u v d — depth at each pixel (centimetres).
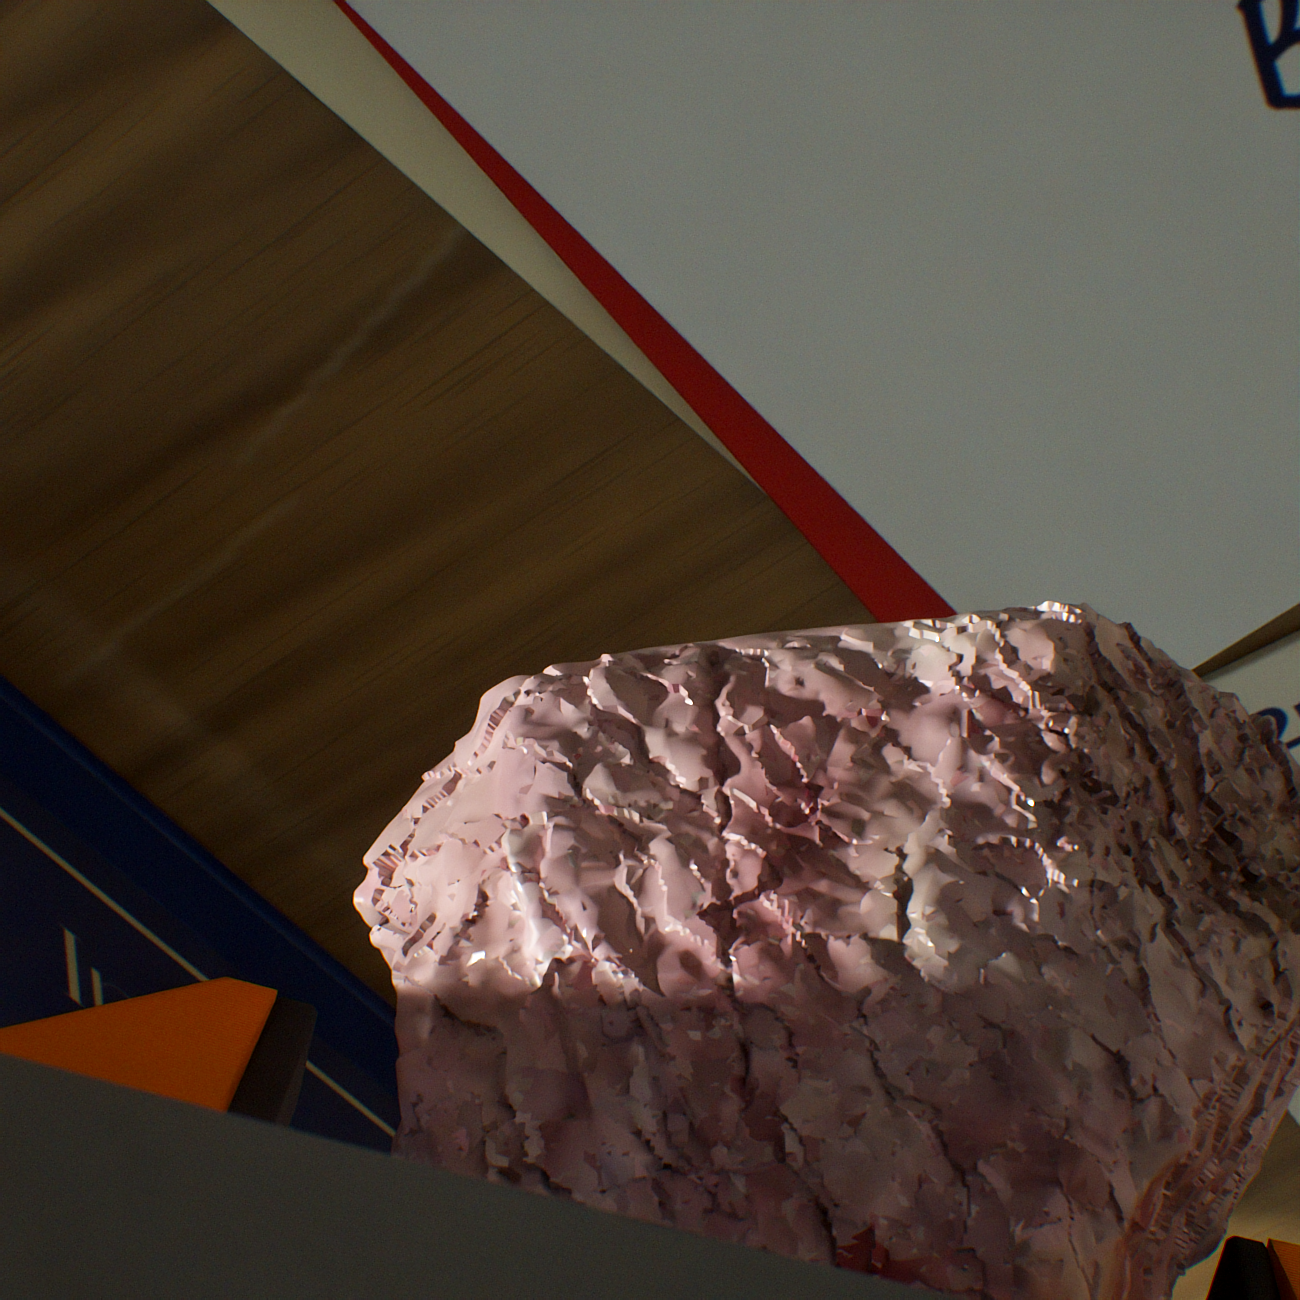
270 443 29.2
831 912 13.8
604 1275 8.7
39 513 29.7
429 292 28.2
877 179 26.7
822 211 26.9
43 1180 8.4
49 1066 9.0
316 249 28.0
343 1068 31.5
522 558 30.0
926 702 14.4
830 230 27.0
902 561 29.4
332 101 26.8
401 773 31.6
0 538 29.9
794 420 28.2
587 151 26.6
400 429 29.1
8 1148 8.5
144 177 27.5
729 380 28.0
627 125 26.5
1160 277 27.3
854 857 14.0
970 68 26.1
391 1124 31.6
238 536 29.9
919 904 13.7
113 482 29.5
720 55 26.1
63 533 29.8
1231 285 27.3
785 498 29.0
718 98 26.3
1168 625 29.5
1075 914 13.6
